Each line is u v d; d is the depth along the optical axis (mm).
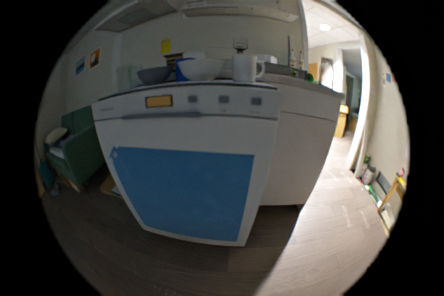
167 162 403
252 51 981
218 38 945
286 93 570
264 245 744
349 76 3589
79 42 711
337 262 466
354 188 1082
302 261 583
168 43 974
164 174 428
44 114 678
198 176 416
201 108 319
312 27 1326
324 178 1304
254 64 382
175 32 918
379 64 533
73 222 584
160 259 622
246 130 335
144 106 324
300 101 577
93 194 967
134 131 363
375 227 522
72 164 730
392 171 630
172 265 601
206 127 341
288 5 645
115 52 975
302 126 634
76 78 1068
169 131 354
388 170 719
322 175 1353
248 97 297
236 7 662
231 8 679
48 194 615
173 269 578
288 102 588
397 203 386
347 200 959
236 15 807
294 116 616
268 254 681
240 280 538
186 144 368
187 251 705
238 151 365
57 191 724
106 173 1288
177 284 490
